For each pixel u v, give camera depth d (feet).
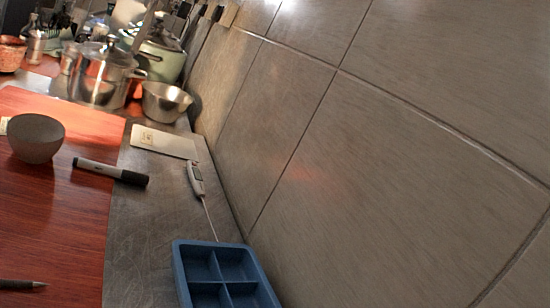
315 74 1.369
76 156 1.324
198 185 1.706
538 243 0.451
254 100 1.885
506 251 0.512
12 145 1.042
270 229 1.364
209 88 2.906
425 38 0.860
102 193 1.280
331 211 1.058
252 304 1.119
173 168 1.840
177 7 5.292
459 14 0.752
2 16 4.037
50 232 0.910
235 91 2.230
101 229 1.084
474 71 0.688
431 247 0.688
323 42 1.376
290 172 1.347
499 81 0.617
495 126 0.610
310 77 1.399
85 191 1.223
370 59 1.072
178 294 0.975
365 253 0.873
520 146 0.542
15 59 1.850
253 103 1.886
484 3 0.675
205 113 2.787
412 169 0.811
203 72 3.338
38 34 2.306
